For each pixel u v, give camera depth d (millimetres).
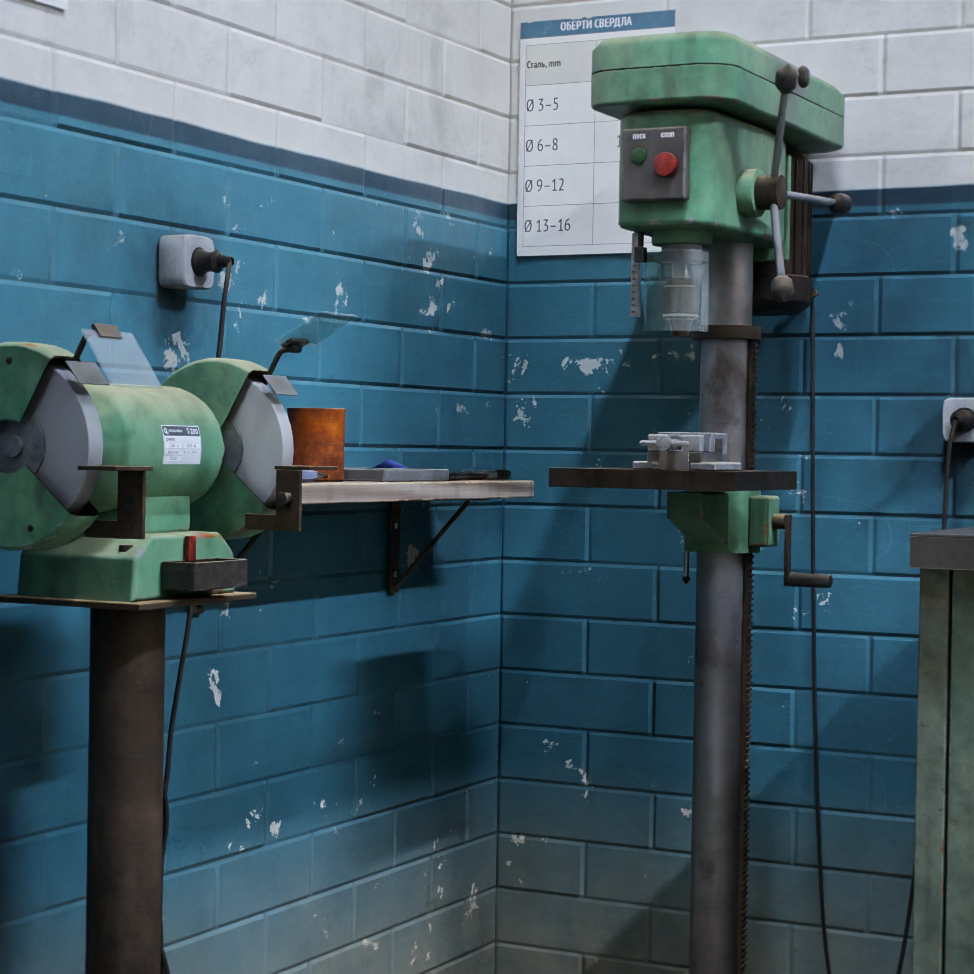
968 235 3436
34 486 2307
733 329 3274
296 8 3171
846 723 3539
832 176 3539
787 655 3584
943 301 3455
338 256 3300
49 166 2665
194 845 2984
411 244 3502
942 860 2804
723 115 3082
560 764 3781
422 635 3569
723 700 3299
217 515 2666
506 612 3828
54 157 2673
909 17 3477
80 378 2284
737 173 3128
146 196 2847
